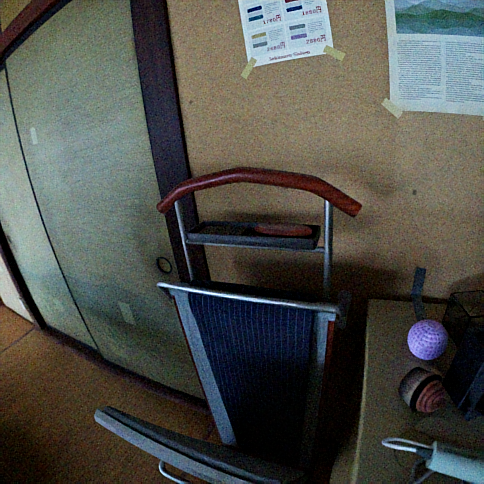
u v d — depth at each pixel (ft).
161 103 2.006
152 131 2.150
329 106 1.597
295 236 1.605
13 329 5.979
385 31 1.255
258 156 1.938
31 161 3.210
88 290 3.871
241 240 1.696
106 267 3.372
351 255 1.966
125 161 2.498
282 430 2.038
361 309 2.115
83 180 2.873
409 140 1.481
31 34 2.298
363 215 1.808
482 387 0.821
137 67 2.020
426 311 1.668
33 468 2.709
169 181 2.295
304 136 1.748
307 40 1.456
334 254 2.019
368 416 1.081
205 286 1.799
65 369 4.700
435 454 0.646
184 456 1.010
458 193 1.469
